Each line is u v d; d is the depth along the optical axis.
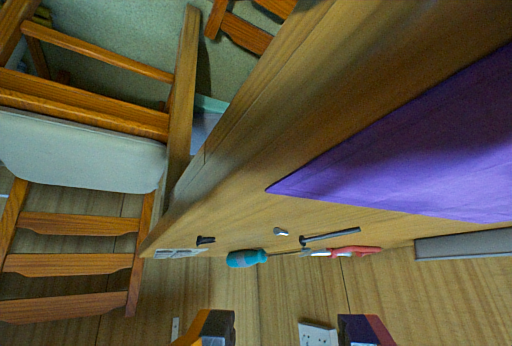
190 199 0.146
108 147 0.536
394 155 0.079
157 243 0.263
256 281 1.122
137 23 0.740
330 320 0.724
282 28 0.146
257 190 0.108
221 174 0.103
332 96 0.052
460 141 0.072
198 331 0.081
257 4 0.707
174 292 0.925
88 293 0.738
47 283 0.750
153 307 0.871
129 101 1.065
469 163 0.089
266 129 0.073
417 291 0.532
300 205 0.138
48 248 0.784
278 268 0.997
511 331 0.400
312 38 0.059
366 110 0.057
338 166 0.085
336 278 0.730
